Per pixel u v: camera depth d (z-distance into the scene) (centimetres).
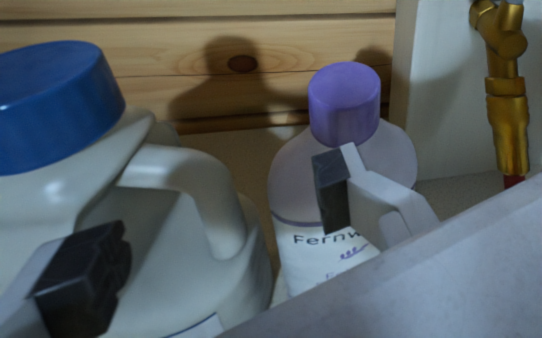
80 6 35.6
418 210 7.7
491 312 5.0
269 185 20.6
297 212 19.7
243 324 5.1
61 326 6.6
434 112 35.3
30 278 6.5
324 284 5.6
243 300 22.7
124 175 17.4
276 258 32.0
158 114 44.1
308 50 43.3
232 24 40.8
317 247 21.5
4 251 14.8
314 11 42.1
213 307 20.3
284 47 42.5
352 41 44.3
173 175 18.1
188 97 42.8
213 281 20.9
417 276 5.6
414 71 32.0
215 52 40.8
